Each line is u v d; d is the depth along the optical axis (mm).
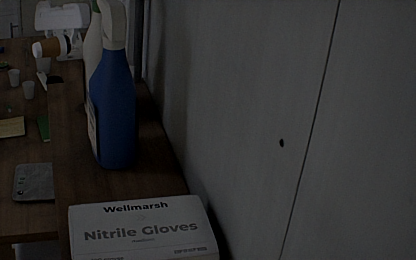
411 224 315
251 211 593
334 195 410
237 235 648
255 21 532
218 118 680
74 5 1425
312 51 423
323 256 434
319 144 427
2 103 1840
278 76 492
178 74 865
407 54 305
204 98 733
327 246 426
